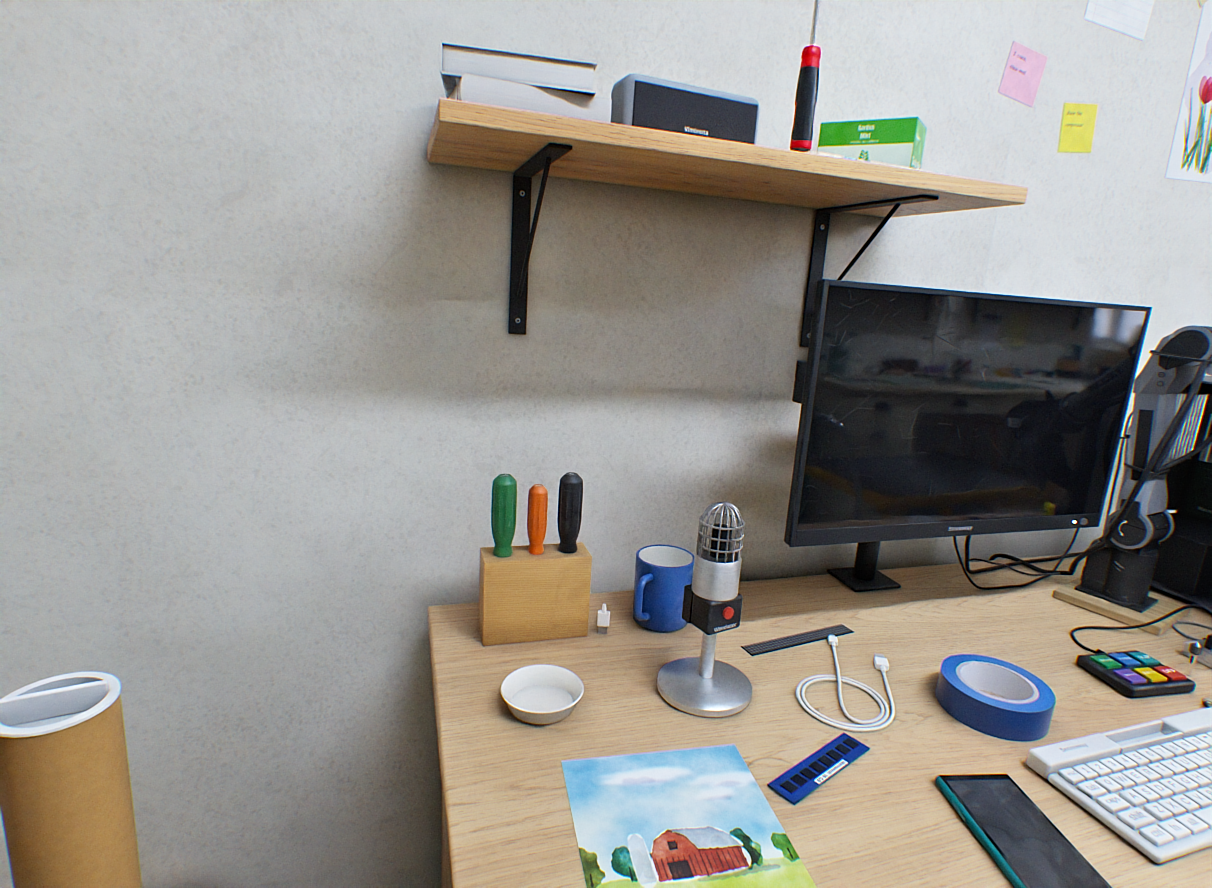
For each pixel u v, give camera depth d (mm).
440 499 954
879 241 1076
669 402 1029
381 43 800
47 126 724
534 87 649
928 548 1266
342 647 961
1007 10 1049
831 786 647
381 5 791
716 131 753
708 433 1062
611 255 948
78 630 849
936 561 1280
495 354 930
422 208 857
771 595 1053
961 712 759
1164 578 1169
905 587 1117
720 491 1094
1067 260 1206
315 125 799
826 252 1051
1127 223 1229
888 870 556
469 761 646
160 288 790
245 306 822
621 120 721
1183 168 1237
